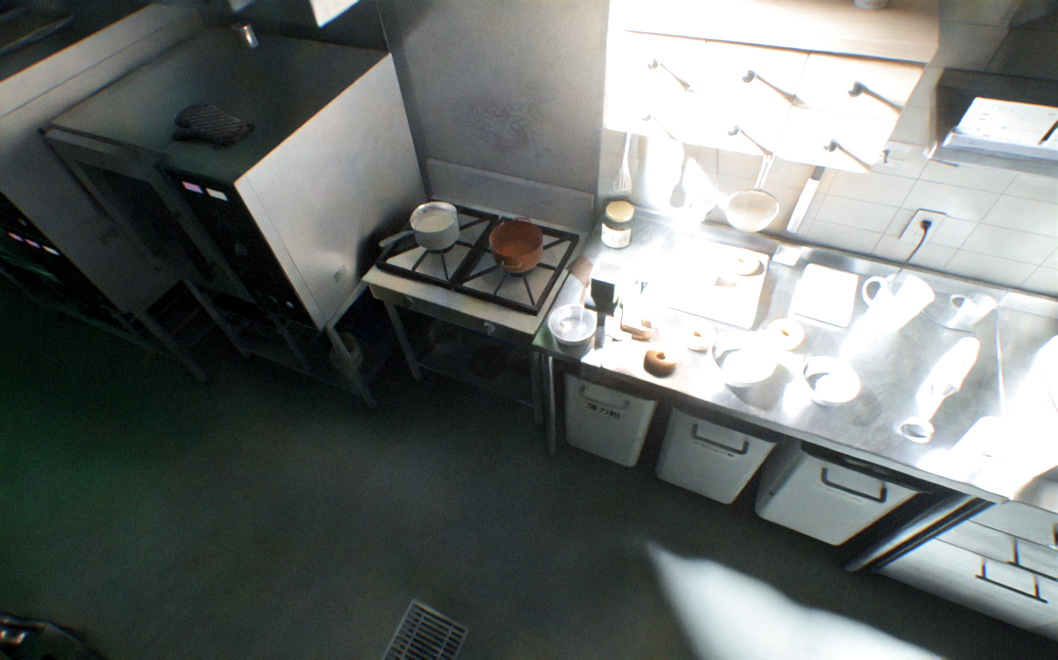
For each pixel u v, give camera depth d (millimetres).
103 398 2753
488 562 2108
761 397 1509
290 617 2041
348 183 1891
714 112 1330
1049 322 1587
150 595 2131
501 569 2088
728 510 2159
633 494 2229
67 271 2048
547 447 2310
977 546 1504
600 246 1935
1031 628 1706
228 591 2117
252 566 2170
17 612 2131
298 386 2703
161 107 1772
